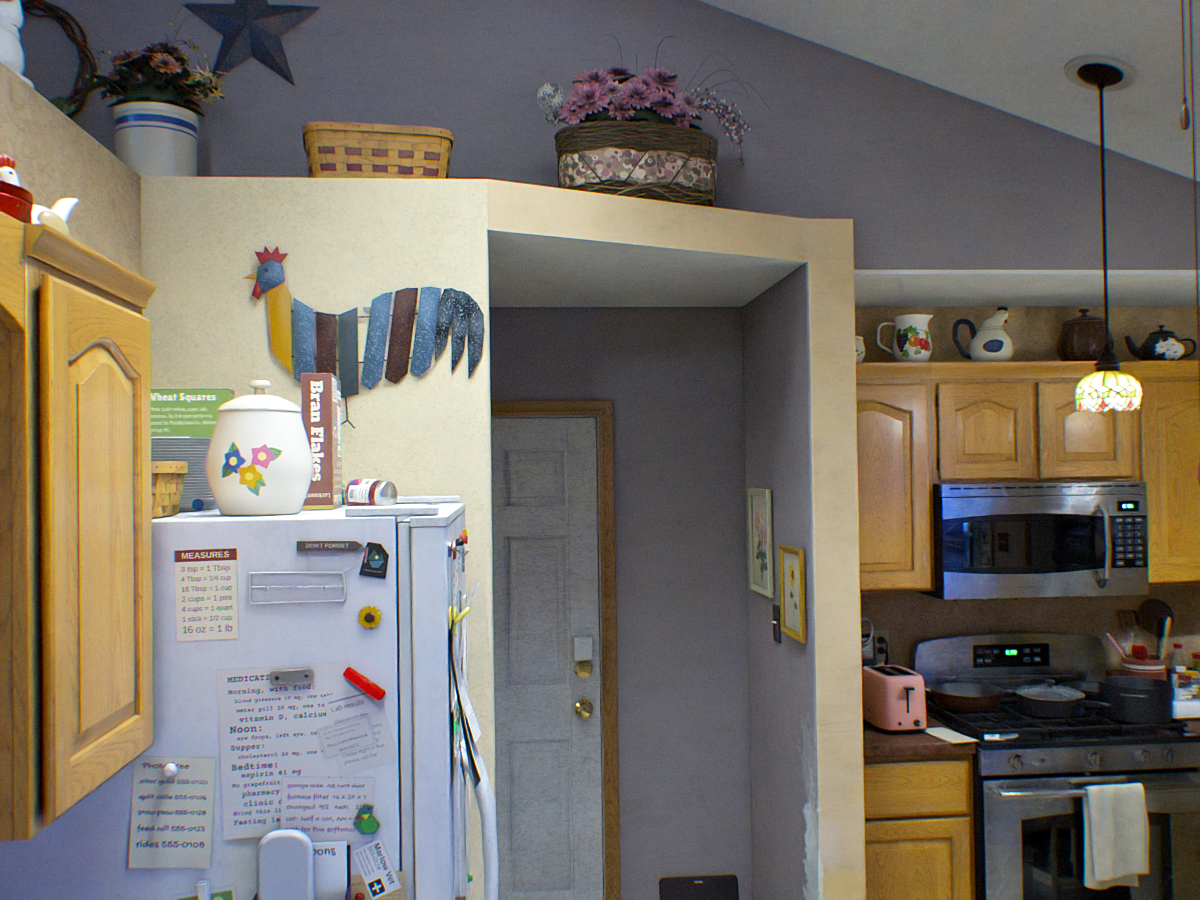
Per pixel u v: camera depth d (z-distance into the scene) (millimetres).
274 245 2783
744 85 3531
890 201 3566
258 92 3397
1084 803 3568
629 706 4162
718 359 4217
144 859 1810
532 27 3475
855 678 3321
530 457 4153
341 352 2779
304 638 1843
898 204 3568
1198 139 3384
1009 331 4320
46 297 1393
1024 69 3302
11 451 1367
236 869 1826
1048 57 3191
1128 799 3546
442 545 1866
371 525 1856
